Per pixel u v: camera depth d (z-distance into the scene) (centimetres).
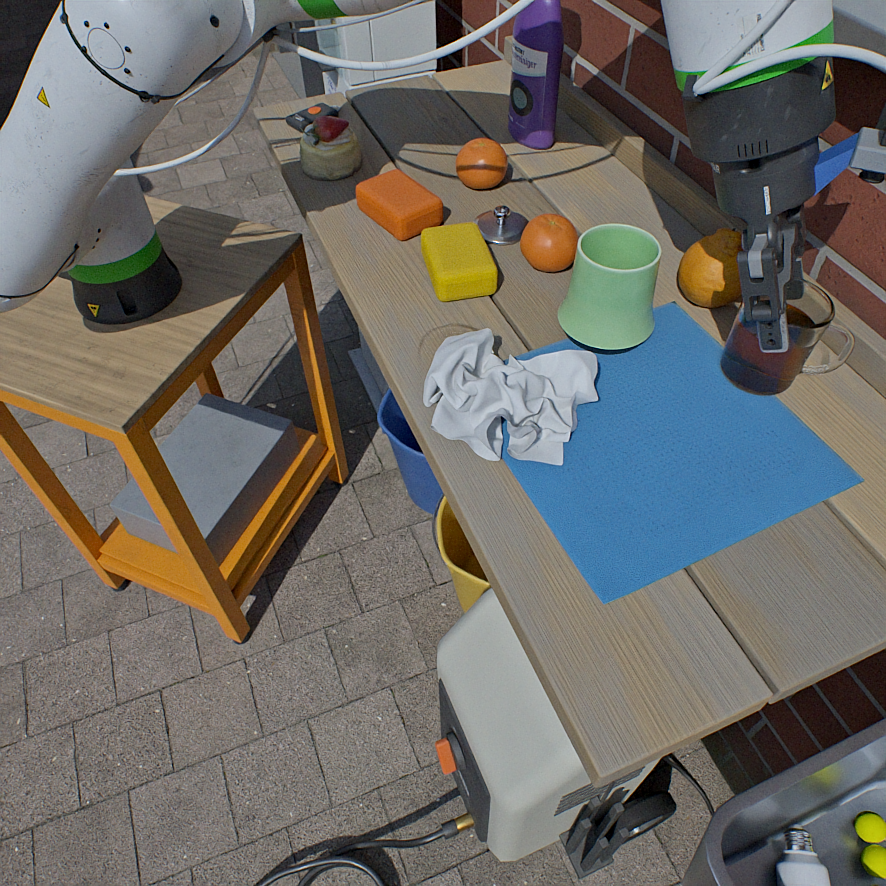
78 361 97.0
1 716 132.1
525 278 77.2
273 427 143.8
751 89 46.5
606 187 88.7
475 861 116.0
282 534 142.1
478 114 101.6
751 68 44.8
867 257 64.8
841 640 50.3
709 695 47.9
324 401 142.0
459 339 65.2
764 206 52.4
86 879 114.9
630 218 84.2
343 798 122.5
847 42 54.6
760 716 106.4
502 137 97.2
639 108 89.1
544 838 105.0
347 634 141.9
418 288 76.3
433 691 134.3
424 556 153.2
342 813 121.0
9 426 109.7
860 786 74.7
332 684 135.4
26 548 155.7
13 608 146.5
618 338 67.0
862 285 66.3
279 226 233.6
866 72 59.2
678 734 46.3
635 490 58.7
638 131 90.8
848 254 66.7
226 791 123.4
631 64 87.8
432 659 138.3
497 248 80.7
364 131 98.8
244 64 316.1
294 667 137.7
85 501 163.7
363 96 105.8
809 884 65.4
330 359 192.7
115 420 89.9
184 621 144.2
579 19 95.0
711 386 66.2
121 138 59.7
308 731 129.8
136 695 134.5
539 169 91.6
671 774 124.1
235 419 145.3
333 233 83.1
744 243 56.6
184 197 246.0
